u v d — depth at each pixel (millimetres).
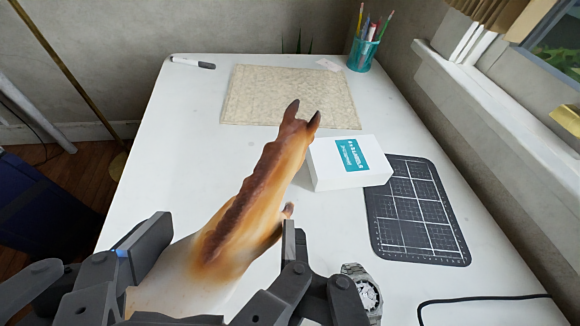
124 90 1173
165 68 645
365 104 625
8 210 678
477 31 491
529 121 424
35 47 956
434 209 432
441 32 560
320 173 407
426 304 319
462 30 504
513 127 407
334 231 389
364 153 445
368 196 437
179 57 657
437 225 412
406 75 723
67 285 87
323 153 437
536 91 434
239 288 323
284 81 652
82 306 70
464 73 519
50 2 847
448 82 520
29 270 86
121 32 964
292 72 686
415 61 680
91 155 1313
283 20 1028
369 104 627
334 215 408
